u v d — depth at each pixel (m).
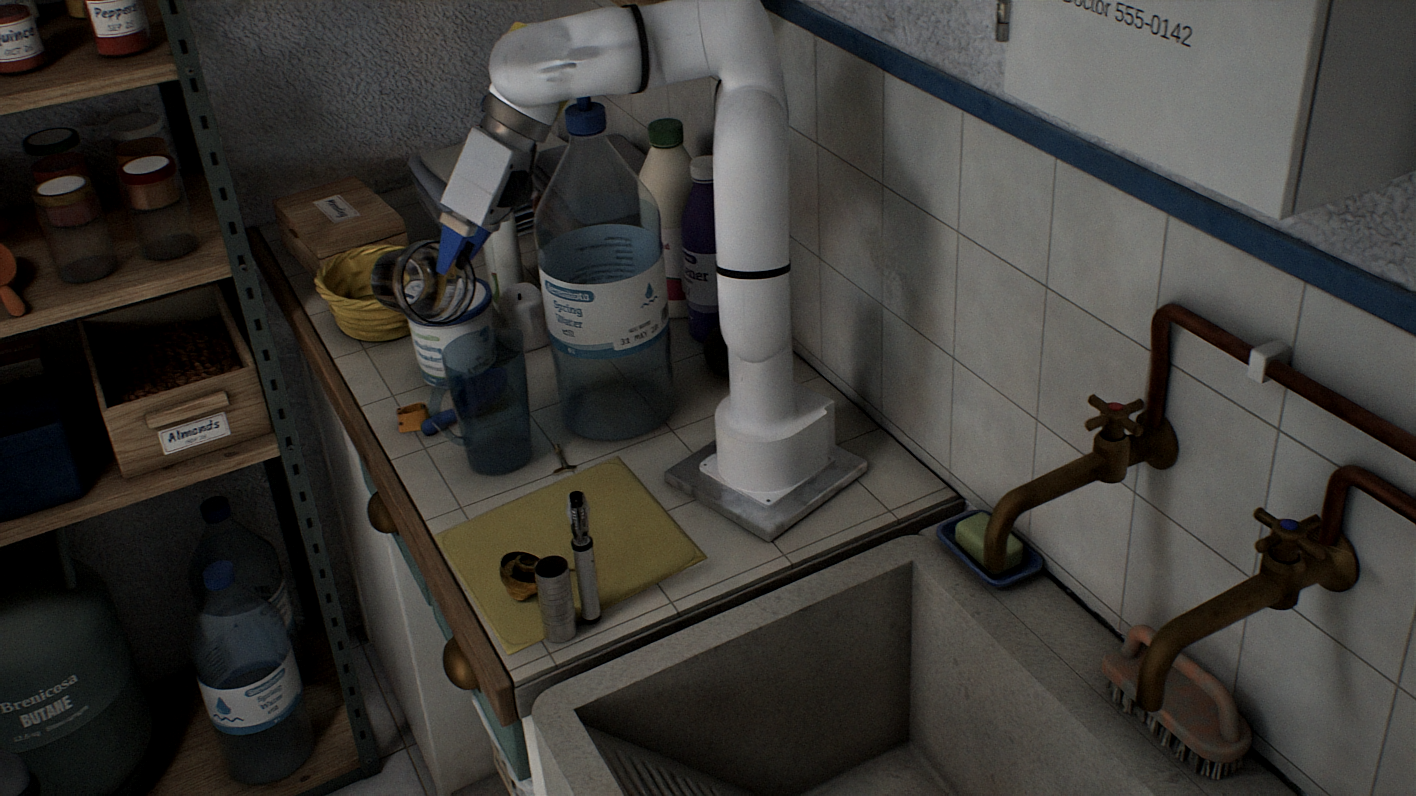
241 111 2.417
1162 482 1.345
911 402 1.739
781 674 1.575
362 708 2.549
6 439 2.064
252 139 2.445
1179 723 1.318
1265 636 1.277
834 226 1.792
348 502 2.604
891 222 1.662
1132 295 1.307
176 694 2.777
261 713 2.481
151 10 2.140
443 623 1.814
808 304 1.923
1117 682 1.379
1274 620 1.261
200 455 2.231
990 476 1.621
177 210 2.250
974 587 1.555
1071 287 1.386
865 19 1.615
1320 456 1.156
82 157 2.212
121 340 2.411
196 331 2.426
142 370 2.330
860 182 1.701
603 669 1.486
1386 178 0.992
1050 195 1.375
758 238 1.438
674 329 2.083
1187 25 0.981
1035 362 1.476
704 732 1.553
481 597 1.597
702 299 1.996
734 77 1.463
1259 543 1.117
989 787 1.586
